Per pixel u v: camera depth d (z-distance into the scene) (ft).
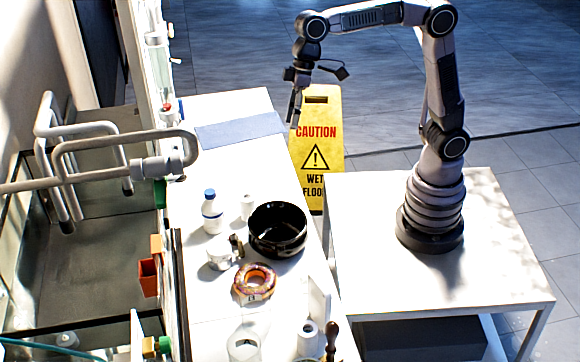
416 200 4.883
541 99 11.179
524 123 10.485
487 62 12.438
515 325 6.900
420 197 4.855
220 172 5.416
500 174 9.275
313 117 7.820
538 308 4.737
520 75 11.969
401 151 9.797
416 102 11.084
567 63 12.434
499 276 4.893
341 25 3.591
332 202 5.688
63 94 5.971
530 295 4.719
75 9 7.204
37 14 5.288
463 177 4.857
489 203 5.655
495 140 10.048
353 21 3.602
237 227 4.818
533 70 12.153
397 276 4.912
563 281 7.443
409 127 10.387
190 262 4.503
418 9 3.694
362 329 5.704
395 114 10.740
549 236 8.121
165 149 5.291
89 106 7.366
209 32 13.762
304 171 8.165
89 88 7.536
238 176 5.366
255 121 6.102
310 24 3.505
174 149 5.060
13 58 4.386
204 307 4.149
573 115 10.710
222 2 15.317
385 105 10.998
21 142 4.324
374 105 11.000
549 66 12.309
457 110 4.339
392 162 9.552
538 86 11.595
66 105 6.045
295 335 3.951
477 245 5.194
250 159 5.576
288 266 4.464
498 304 4.655
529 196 8.830
